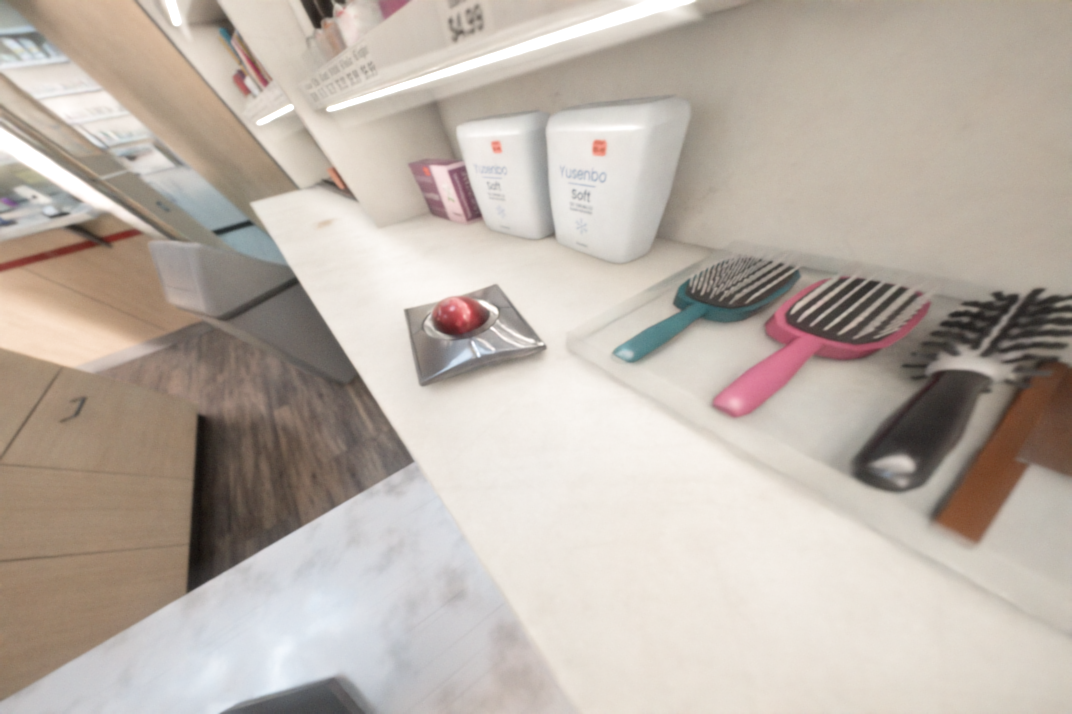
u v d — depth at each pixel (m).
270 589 0.260
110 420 0.975
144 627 0.253
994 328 0.160
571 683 0.112
